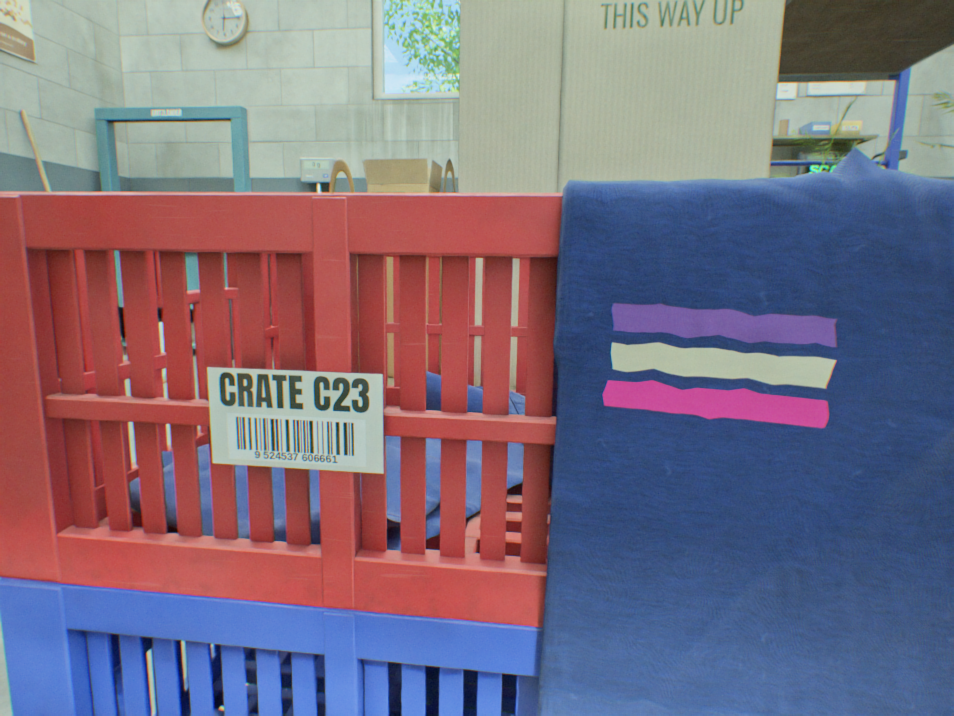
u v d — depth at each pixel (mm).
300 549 301
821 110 3315
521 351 658
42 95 3200
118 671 403
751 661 267
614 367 256
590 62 739
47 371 304
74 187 3439
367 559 293
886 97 3264
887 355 238
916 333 235
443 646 295
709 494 255
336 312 273
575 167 761
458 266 272
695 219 241
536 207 255
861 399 241
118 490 314
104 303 298
